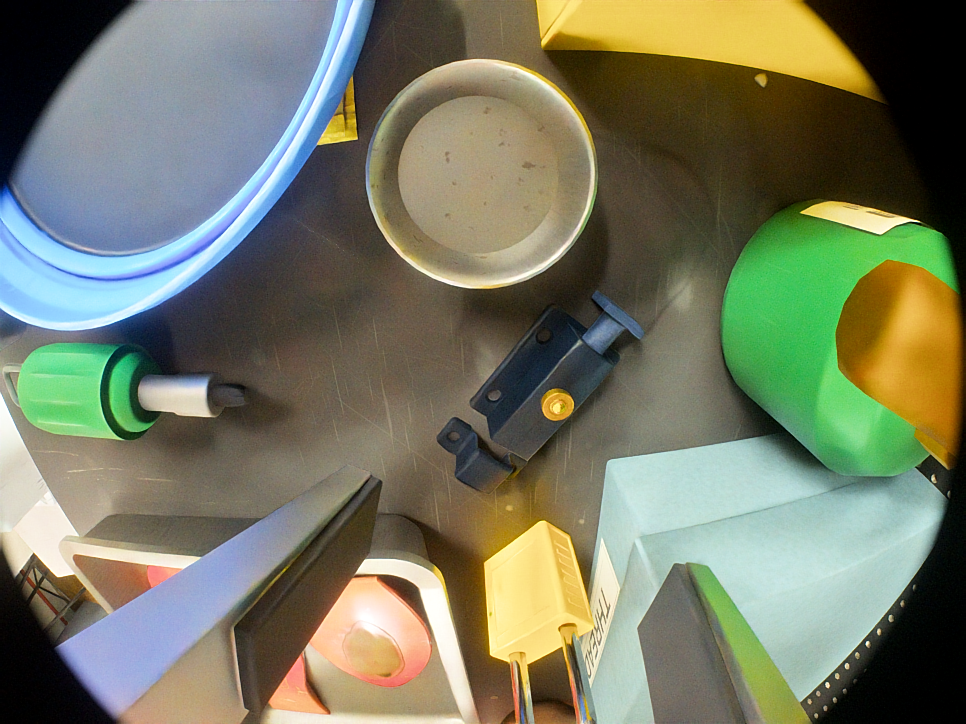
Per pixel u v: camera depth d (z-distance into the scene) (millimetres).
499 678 239
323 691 242
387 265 123
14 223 94
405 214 110
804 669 126
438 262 106
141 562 134
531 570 156
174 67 87
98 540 135
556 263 125
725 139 107
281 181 81
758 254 113
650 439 155
